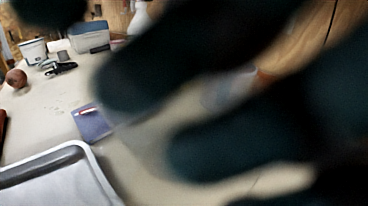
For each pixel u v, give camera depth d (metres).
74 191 0.105
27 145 0.144
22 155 0.125
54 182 0.107
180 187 0.133
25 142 0.148
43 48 0.478
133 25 0.341
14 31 1.108
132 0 0.336
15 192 0.071
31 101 0.246
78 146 0.152
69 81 0.343
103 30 0.598
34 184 0.094
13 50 1.209
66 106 0.247
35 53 0.442
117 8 0.639
